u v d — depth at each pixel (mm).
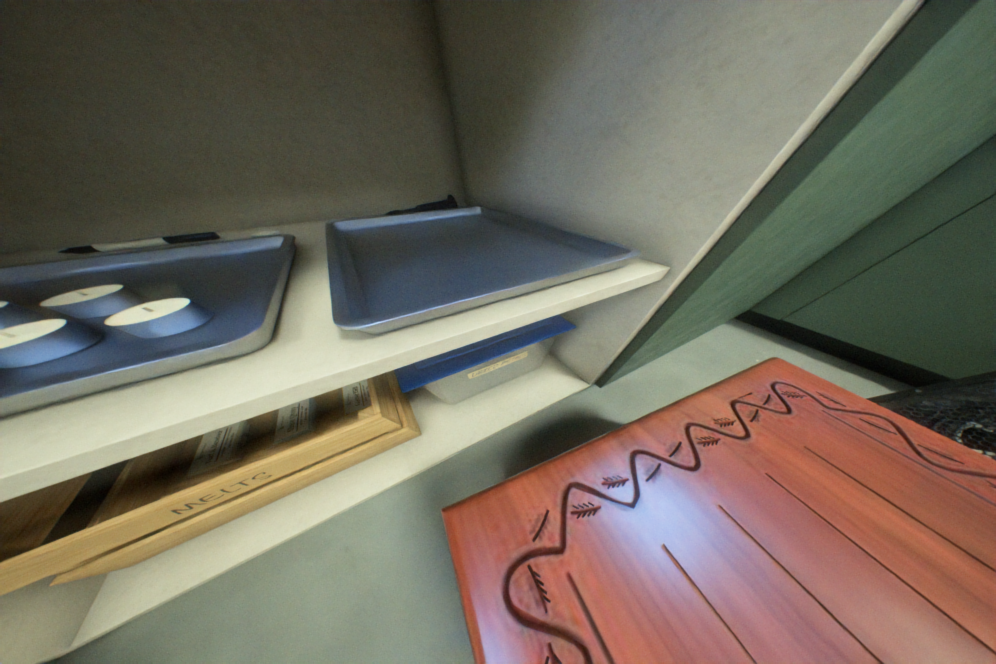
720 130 149
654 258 228
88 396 108
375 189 422
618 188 222
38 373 118
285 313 164
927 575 112
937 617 102
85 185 285
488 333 157
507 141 314
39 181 269
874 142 148
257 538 291
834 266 539
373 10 284
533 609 105
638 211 218
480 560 118
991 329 427
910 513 131
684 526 128
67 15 214
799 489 141
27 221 285
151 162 294
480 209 412
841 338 588
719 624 101
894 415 179
